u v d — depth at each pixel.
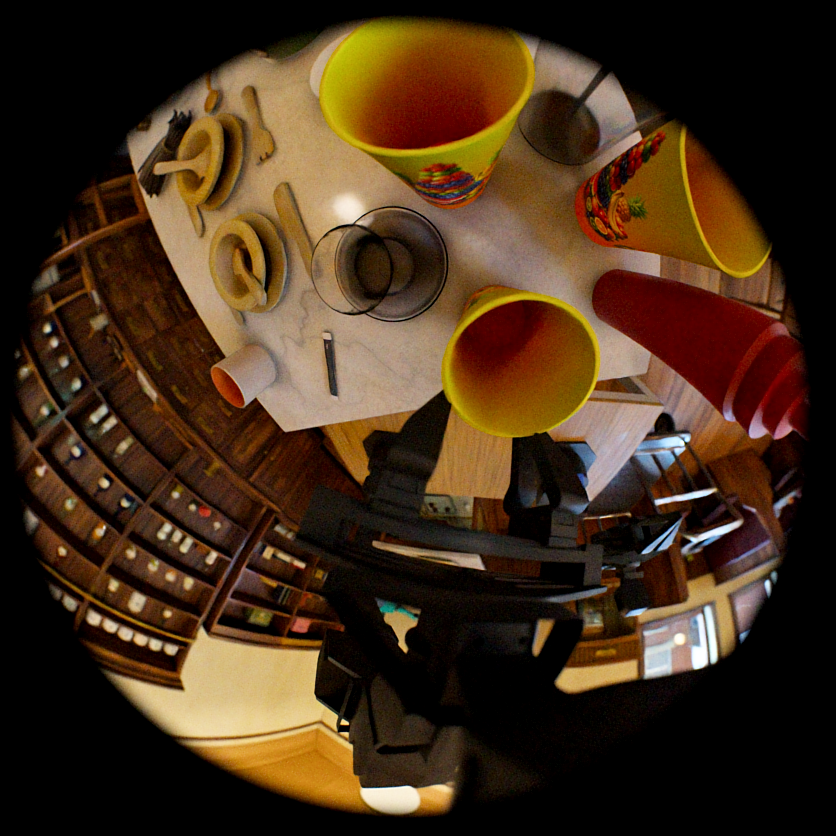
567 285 0.139
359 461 0.761
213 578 0.962
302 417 0.371
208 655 0.630
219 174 0.093
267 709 0.664
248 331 0.262
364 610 0.175
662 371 0.764
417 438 0.084
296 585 1.562
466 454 0.585
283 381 0.317
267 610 1.130
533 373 0.138
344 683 0.068
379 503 0.075
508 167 0.090
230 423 1.171
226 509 1.281
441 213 0.130
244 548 1.257
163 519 0.737
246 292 0.188
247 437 1.282
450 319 0.195
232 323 0.257
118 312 0.456
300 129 0.078
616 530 0.197
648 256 0.089
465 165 0.051
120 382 0.644
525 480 0.115
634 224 0.050
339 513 0.071
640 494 1.109
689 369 0.052
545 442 0.102
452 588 0.052
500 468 0.591
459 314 0.189
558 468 0.088
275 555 1.450
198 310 0.251
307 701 1.038
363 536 0.411
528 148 0.073
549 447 0.100
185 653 0.439
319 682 0.064
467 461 0.605
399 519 0.076
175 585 0.706
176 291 0.778
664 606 0.594
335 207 0.138
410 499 0.076
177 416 0.823
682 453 1.014
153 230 0.499
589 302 0.141
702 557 0.818
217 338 0.287
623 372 0.168
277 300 0.207
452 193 0.086
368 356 0.248
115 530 0.431
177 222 0.137
